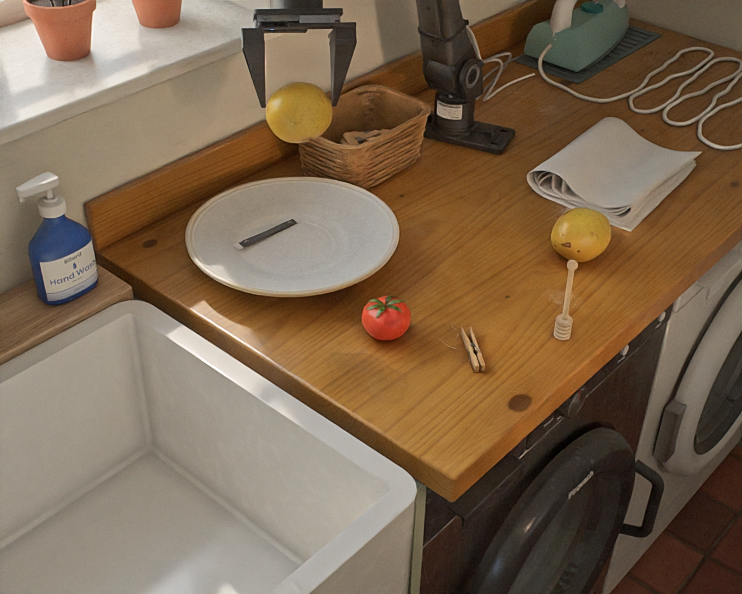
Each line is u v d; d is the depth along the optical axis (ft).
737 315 5.628
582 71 6.024
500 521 4.548
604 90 5.872
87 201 4.386
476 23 6.043
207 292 4.246
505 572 4.382
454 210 4.799
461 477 3.466
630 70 6.099
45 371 3.967
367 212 4.573
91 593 3.976
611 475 5.075
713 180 5.072
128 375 4.328
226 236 4.436
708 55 6.299
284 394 3.803
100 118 4.253
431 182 5.002
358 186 4.867
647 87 5.864
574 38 5.858
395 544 3.431
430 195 4.904
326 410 3.782
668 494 6.639
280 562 4.114
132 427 4.479
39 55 4.358
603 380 4.731
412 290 4.286
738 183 5.053
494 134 5.343
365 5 5.237
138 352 4.293
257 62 3.890
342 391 3.774
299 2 3.847
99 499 4.360
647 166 5.046
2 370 3.879
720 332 5.605
